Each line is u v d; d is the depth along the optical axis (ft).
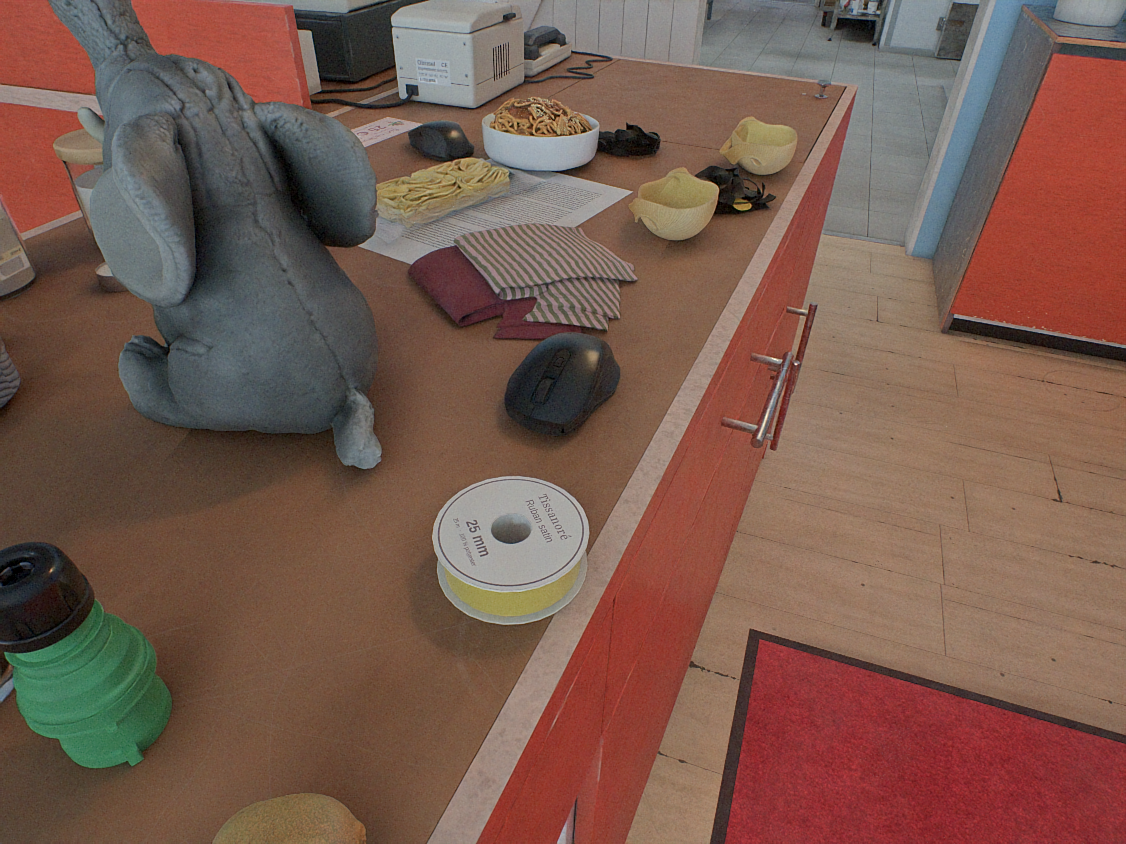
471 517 1.273
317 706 1.081
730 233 2.497
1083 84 6.049
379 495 1.441
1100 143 6.254
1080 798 3.861
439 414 1.654
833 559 5.213
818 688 4.370
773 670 4.463
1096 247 6.745
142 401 1.513
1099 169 6.370
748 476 4.624
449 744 1.039
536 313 1.967
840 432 6.385
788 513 5.574
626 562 1.391
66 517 1.374
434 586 1.265
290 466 1.504
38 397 1.674
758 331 2.596
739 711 4.252
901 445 6.259
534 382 1.613
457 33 3.450
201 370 1.412
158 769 0.999
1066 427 6.512
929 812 3.797
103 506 1.400
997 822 3.759
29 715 0.910
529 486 1.339
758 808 3.802
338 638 1.176
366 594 1.248
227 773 0.998
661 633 2.338
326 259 1.486
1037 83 6.229
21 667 0.867
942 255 8.636
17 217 4.575
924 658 4.569
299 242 1.422
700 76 4.348
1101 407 6.771
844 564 5.177
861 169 11.991
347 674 1.125
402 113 3.585
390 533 1.361
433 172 2.651
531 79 4.194
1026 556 5.268
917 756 4.040
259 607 1.221
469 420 1.639
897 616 4.824
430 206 2.463
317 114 1.407
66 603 0.857
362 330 1.530
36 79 3.855
